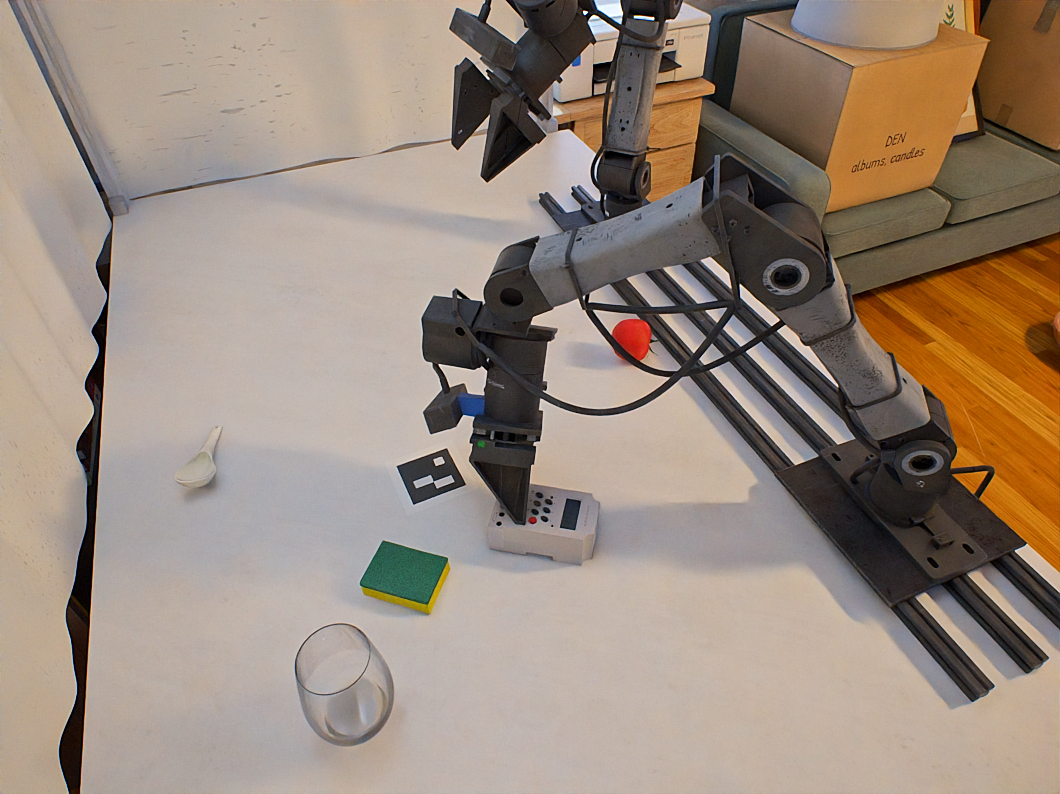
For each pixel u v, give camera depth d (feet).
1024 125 7.759
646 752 2.092
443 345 2.458
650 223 2.010
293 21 4.450
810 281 1.941
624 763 2.071
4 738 1.801
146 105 4.416
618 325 3.305
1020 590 2.450
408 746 2.116
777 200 2.049
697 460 2.924
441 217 4.434
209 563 2.599
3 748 1.770
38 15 3.817
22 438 2.424
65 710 2.182
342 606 2.461
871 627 2.370
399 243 4.215
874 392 2.191
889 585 2.388
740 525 2.682
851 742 2.103
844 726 2.137
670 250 2.006
